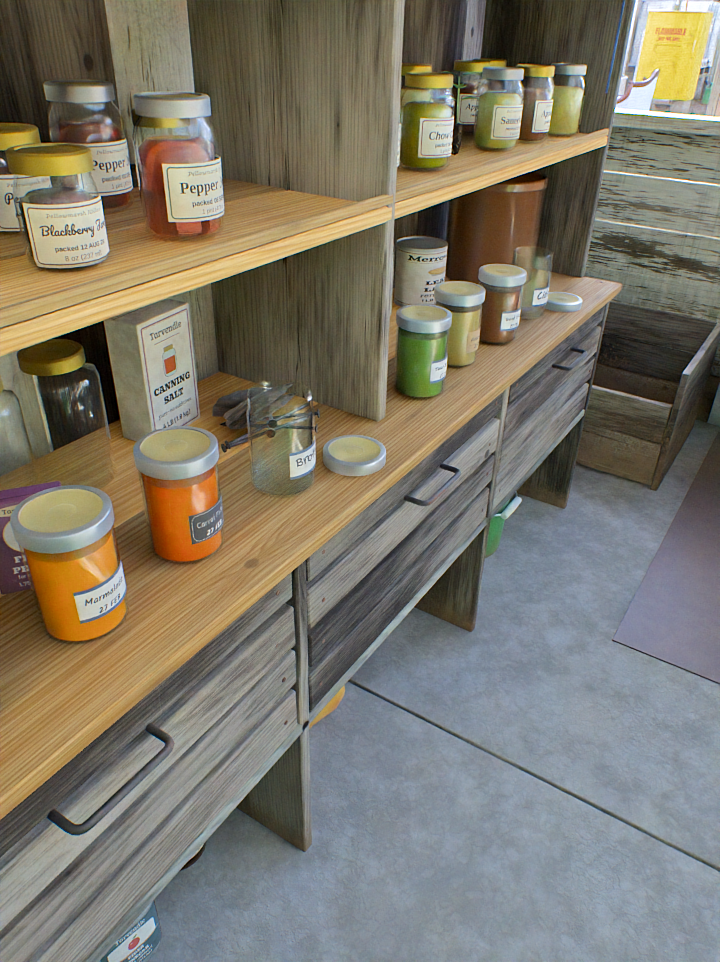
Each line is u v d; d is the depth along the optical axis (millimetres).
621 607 1679
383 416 1075
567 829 1213
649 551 1861
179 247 725
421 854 1169
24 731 597
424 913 1092
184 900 1099
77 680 644
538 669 1511
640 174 2287
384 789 1266
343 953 1043
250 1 885
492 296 1289
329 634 986
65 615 657
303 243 789
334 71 867
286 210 875
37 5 820
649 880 1144
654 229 2336
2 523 695
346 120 886
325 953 1042
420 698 1438
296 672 951
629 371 2581
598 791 1275
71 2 851
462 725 1386
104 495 661
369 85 852
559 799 1259
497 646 1563
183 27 990
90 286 578
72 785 641
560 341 1406
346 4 825
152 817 763
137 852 768
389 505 1024
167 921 1073
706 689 1478
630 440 2074
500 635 1592
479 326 1242
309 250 1000
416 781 1281
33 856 626
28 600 729
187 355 1001
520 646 1565
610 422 2083
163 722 731
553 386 1538
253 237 720
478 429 1235
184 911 1085
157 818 771
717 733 1387
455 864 1157
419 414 1096
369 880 1132
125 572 769
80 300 575
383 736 1359
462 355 1227
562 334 1402
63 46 859
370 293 978
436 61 1544
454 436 1151
